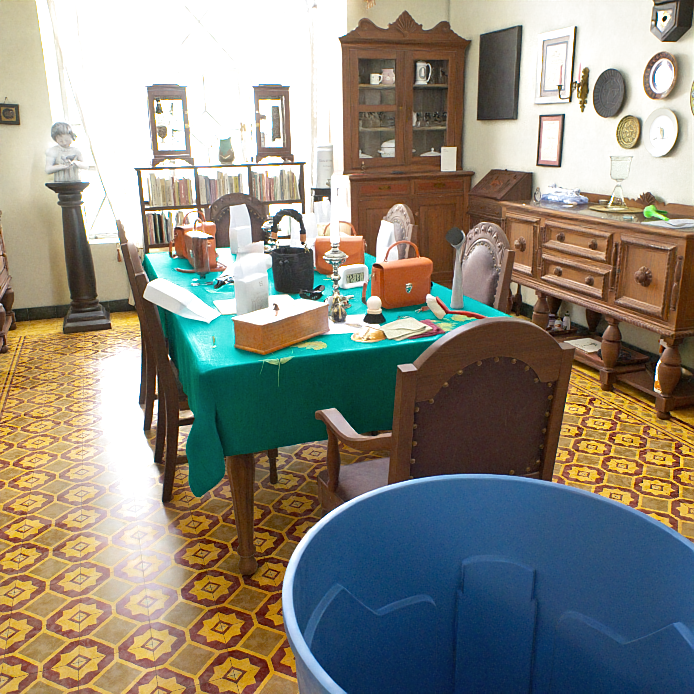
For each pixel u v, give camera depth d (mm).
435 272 5816
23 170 5049
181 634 1996
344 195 5507
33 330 5076
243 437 1995
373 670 1262
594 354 4039
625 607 1166
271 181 5187
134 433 3323
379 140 5837
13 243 5162
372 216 5484
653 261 3297
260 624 2030
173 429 2636
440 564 1290
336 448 1856
